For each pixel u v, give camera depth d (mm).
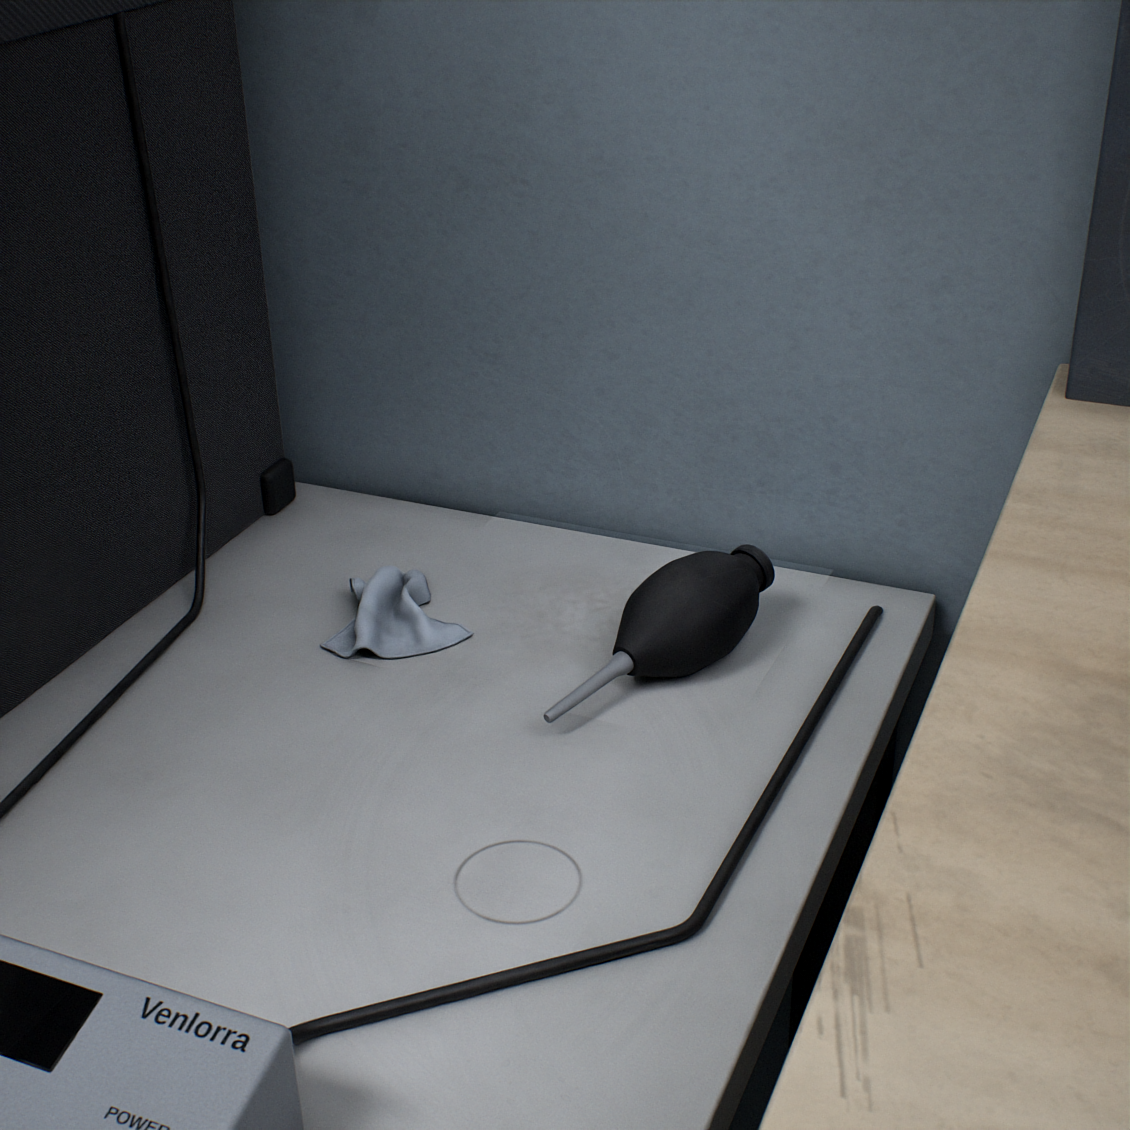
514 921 613
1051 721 483
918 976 387
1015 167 723
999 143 721
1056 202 723
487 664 779
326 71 843
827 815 667
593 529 907
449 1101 534
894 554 837
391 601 820
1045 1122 347
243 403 889
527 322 863
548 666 776
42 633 761
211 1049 490
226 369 867
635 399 858
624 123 789
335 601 838
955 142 729
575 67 786
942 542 823
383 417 931
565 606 828
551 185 820
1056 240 731
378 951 600
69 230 730
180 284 815
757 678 763
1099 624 533
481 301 869
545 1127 523
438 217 856
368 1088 540
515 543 892
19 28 676
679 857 645
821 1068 362
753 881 631
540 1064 548
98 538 789
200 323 837
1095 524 598
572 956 586
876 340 787
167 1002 505
